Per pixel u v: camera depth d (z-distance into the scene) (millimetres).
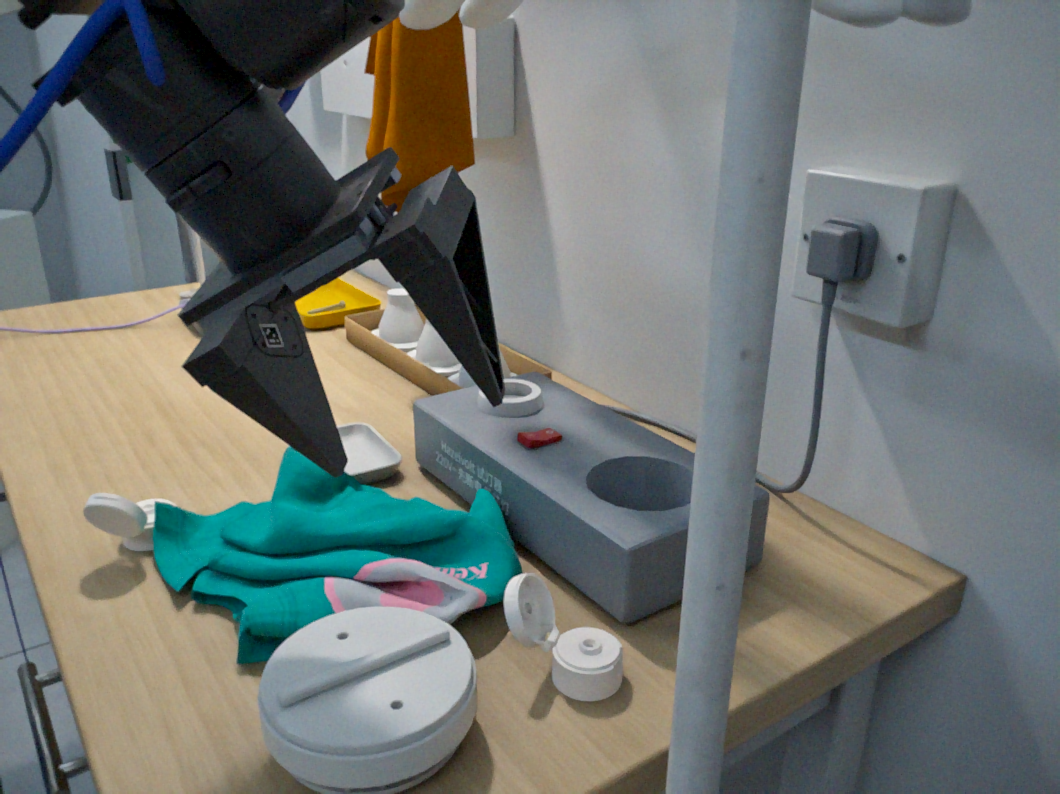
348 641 443
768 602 544
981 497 554
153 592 551
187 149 344
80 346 972
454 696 407
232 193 355
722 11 638
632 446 613
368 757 380
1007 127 493
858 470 628
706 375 256
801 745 636
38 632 1856
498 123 866
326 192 377
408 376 878
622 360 821
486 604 509
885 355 589
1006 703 572
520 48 845
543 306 908
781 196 231
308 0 316
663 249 743
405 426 782
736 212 233
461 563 546
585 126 791
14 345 974
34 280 2152
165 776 416
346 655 434
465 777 416
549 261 882
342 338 1001
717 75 654
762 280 238
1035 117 480
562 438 625
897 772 659
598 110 772
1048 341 500
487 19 655
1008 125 492
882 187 526
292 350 442
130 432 767
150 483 682
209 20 322
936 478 578
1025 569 541
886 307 542
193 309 382
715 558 273
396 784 400
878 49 546
